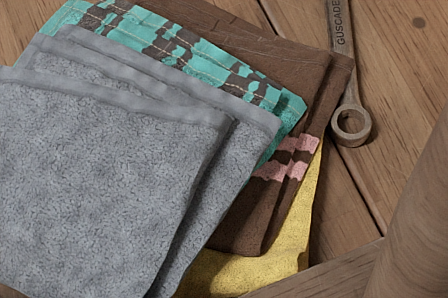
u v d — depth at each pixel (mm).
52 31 560
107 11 561
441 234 321
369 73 574
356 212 536
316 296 479
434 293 361
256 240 503
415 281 359
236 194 494
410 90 569
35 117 515
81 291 480
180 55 541
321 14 592
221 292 504
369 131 547
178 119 505
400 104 565
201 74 535
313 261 523
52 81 522
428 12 593
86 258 484
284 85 549
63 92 517
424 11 593
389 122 560
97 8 563
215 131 497
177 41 550
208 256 512
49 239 491
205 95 520
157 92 517
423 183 315
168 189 485
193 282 504
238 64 543
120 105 510
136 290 464
